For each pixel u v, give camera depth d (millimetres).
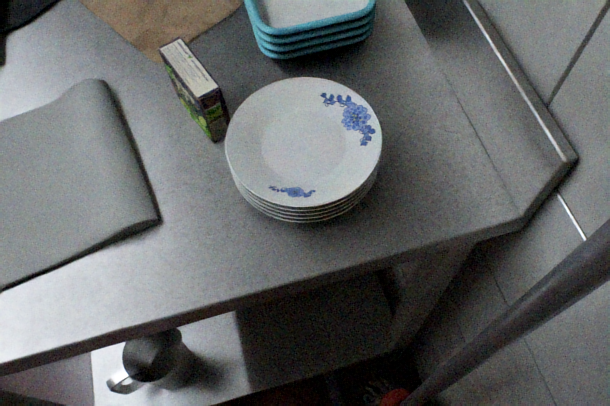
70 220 485
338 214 467
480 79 490
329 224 484
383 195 497
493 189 497
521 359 593
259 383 1036
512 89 440
